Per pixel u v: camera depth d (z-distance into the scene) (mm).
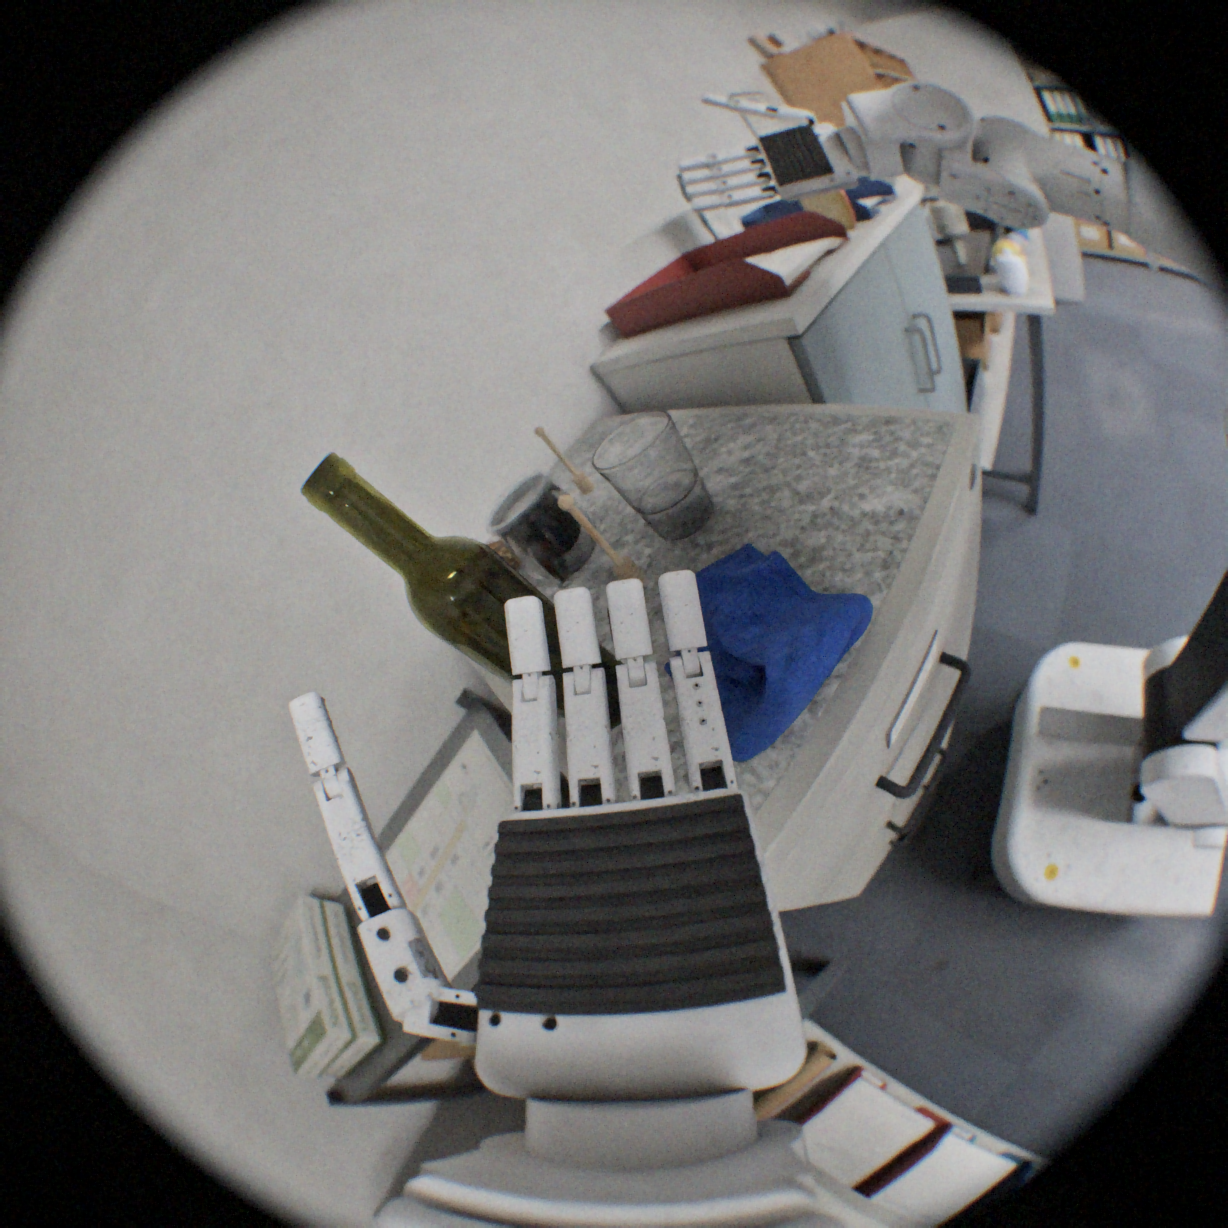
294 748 569
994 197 153
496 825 533
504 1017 70
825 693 234
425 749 724
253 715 514
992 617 998
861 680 225
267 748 538
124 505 313
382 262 429
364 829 113
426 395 550
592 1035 66
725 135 625
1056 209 119
